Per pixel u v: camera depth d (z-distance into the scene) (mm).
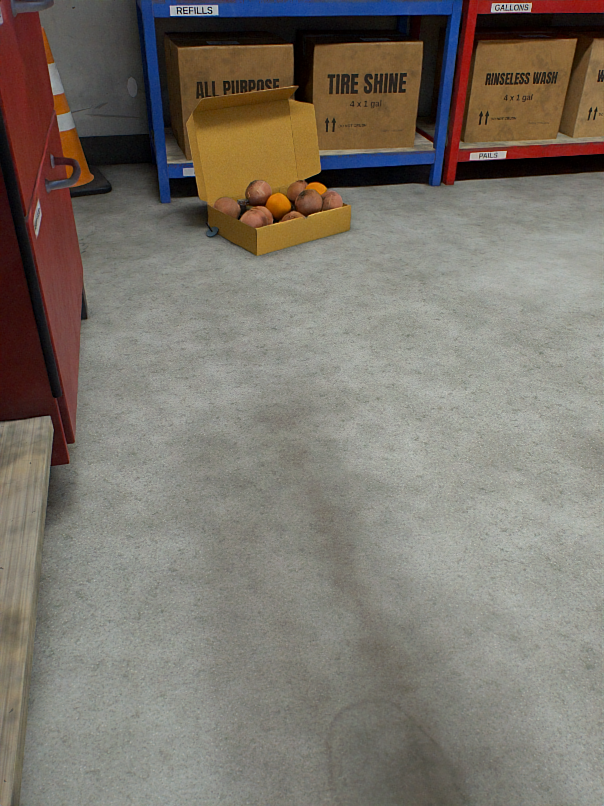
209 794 695
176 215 2072
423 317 1550
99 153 2468
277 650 833
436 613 881
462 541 985
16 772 533
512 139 2369
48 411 906
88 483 1077
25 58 936
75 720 757
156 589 907
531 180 2405
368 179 2391
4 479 802
